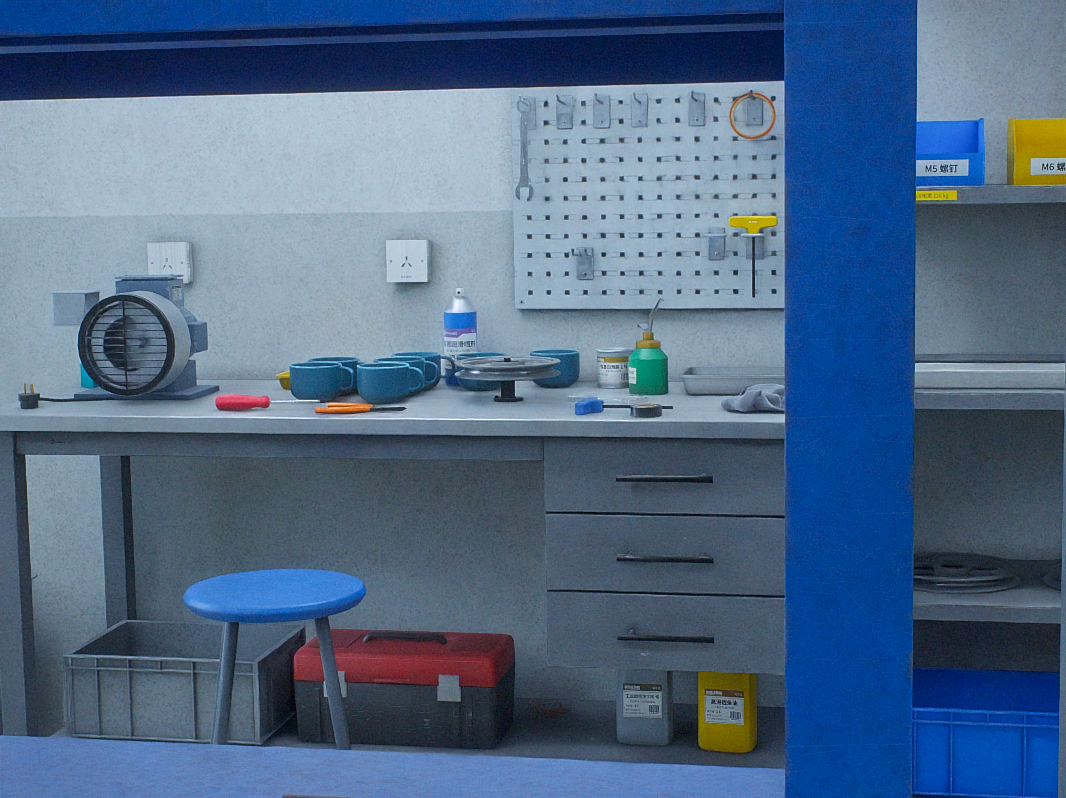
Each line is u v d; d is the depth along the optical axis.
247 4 0.586
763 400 3.327
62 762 1.068
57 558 4.170
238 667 3.636
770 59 0.990
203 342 3.747
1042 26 3.648
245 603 3.036
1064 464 1.165
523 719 3.802
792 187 0.558
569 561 3.352
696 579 3.312
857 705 0.572
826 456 0.565
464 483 3.974
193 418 3.422
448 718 3.608
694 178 3.788
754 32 0.990
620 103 3.819
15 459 3.538
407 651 3.639
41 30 0.600
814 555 0.569
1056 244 3.690
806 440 0.566
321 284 3.982
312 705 3.656
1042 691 3.714
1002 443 3.755
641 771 1.035
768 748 3.585
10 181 4.087
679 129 3.783
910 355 0.557
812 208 0.558
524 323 3.909
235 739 3.654
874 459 0.563
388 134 3.917
